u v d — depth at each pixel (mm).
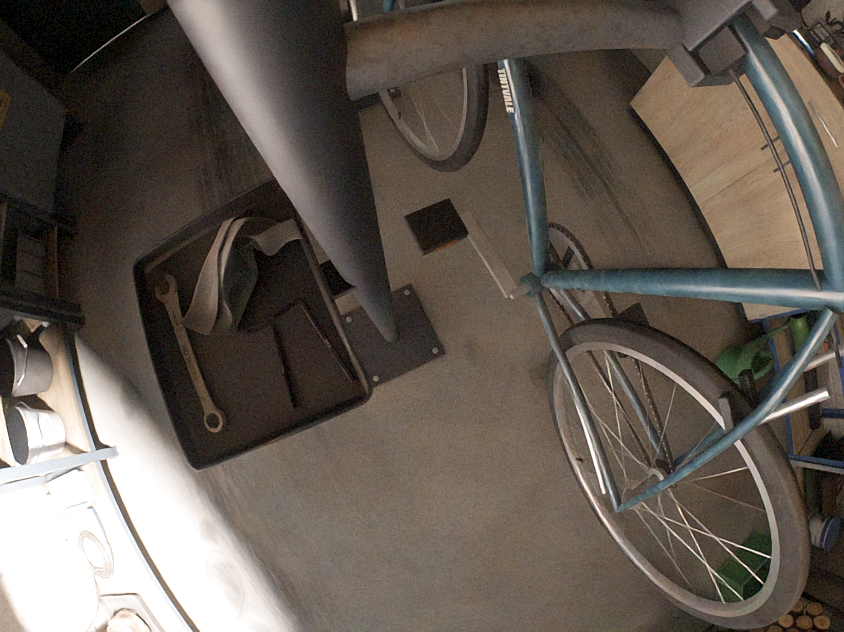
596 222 1194
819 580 598
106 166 1260
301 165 131
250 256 331
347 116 121
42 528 734
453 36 103
